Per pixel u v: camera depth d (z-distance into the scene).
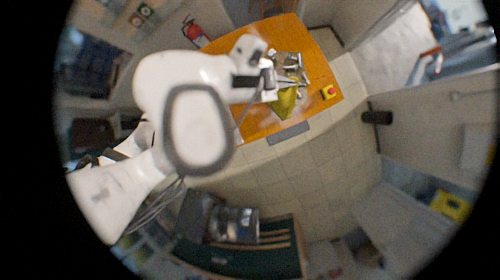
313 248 0.718
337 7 0.999
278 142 1.239
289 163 1.206
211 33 0.845
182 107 0.069
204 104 0.086
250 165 1.199
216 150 0.082
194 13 0.534
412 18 2.021
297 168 1.196
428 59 1.592
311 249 0.706
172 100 0.064
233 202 1.094
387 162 1.150
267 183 1.163
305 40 0.612
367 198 0.964
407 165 0.541
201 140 0.074
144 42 0.391
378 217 0.492
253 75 0.149
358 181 1.131
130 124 0.880
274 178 1.175
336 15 1.170
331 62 1.385
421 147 0.392
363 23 0.833
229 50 0.602
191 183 1.112
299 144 1.240
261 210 1.081
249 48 0.134
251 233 0.626
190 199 0.712
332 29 1.421
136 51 0.374
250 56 0.135
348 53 1.413
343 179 1.152
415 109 0.503
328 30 1.467
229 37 0.616
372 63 1.403
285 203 1.107
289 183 1.163
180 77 0.082
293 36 0.615
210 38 0.900
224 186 1.138
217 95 0.104
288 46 0.604
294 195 1.131
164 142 0.053
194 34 0.613
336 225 0.967
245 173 1.181
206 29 0.764
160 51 0.606
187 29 0.573
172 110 0.061
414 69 1.442
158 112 0.061
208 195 0.835
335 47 1.422
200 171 0.066
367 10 0.674
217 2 0.559
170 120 0.057
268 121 0.547
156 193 0.950
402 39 1.576
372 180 1.113
